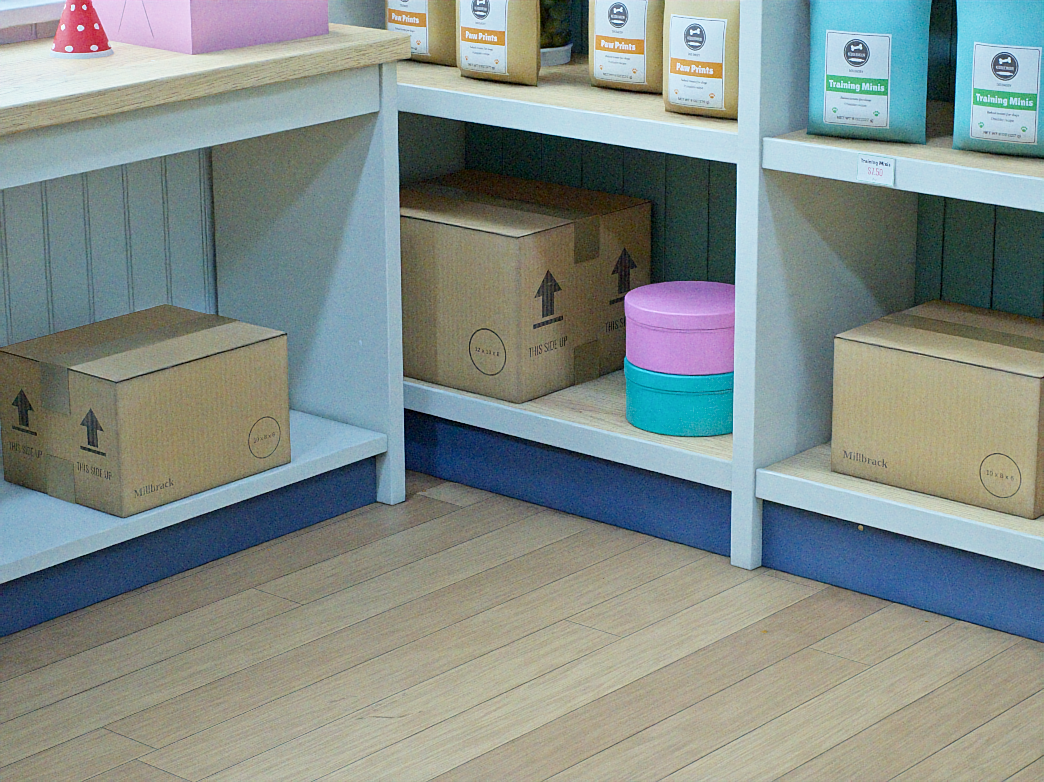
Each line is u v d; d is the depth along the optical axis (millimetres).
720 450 3053
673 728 2592
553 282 3239
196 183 3319
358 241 3174
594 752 2539
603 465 3152
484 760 2524
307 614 2893
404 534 3140
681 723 2604
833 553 2954
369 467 3232
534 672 2731
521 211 3301
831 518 2945
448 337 3285
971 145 2782
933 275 3149
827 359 3053
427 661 2761
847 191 3020
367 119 3117
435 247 3264
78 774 2499
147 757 2535
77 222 3182
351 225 3175
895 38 2788
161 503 2960
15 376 2991
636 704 2650
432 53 3322
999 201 2692
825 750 2540
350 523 3179
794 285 2972
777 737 2570
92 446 2927
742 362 2953
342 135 3151
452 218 3267
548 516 3198
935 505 2861
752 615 2881
